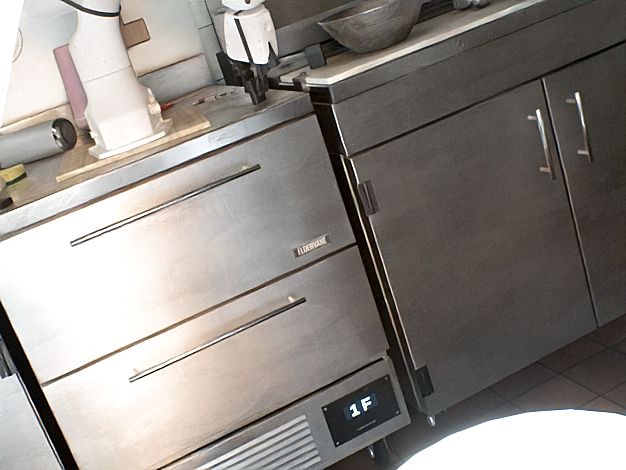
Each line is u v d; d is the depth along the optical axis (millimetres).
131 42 2275
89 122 1772
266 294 1716
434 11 2059
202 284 1664
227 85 2380
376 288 1889
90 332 1602
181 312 1659
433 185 1805
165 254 1626
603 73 1907
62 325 1581
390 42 1797
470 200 1845
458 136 1805
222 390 1721
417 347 1867
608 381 2062
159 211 1606
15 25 69
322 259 1752
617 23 1902
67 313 1580
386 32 1766
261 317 1676
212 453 1766
